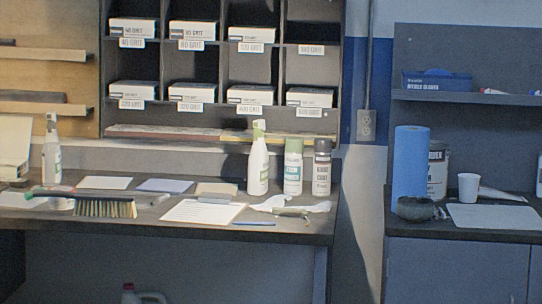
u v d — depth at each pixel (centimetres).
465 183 359.0
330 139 361.3
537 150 378.3
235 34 364.5
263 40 364.3
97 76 388.0
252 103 368.7
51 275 406.3
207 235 318.7
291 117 386.1
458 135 379.7
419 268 327.6
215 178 386.2
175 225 319.3
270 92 367.3
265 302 401.0
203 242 398.7
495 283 326.4
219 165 389.3
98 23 384.3
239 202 349.6
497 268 325.5
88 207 326.0
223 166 389.2
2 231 371.1
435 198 361.3
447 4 374.6
